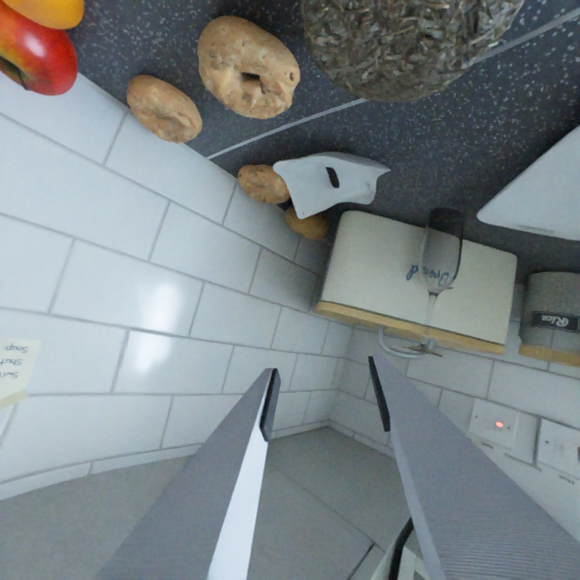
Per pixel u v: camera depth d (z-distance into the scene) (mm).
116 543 267
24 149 265
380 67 149
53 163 283
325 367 762
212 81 222
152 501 331
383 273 444
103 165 320
